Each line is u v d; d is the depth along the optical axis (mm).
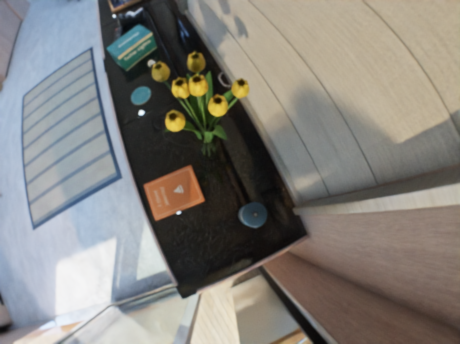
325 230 516
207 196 672
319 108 317
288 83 370
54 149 1575
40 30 2018
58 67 1803
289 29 279
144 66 779
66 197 1486
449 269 150
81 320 1261
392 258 272
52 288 1305
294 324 650
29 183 1496
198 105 475
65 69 1785
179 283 610
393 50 140
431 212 174
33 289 1280
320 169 400
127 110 732
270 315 801
